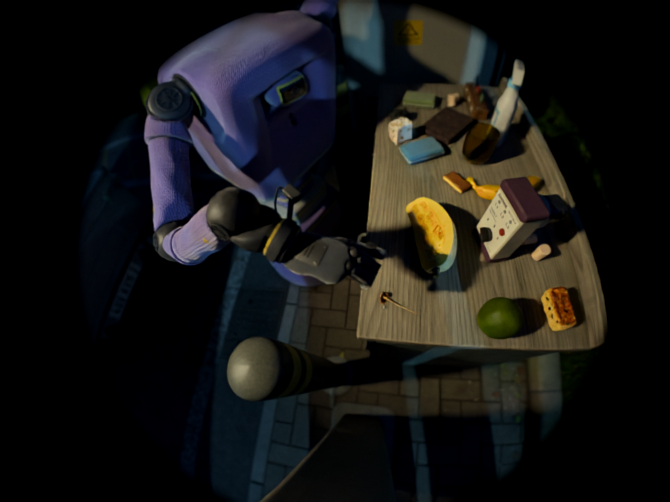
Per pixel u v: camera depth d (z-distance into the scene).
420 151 0.599
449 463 0.939
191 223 0.337
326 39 0.537
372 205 0.568
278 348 0.406
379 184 0.597
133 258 1.262
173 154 0.457
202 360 1.283
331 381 0.808
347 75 0.991
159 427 1.123
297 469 0.384
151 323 1.425
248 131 0.532
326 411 1.106
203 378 1.234
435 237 0.454
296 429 1.081
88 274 0.991
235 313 1.394
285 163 0.714
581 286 0.411
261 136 0.576
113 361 1.327
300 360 0.485
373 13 0.734
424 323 0.430
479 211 0.526
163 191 0.449
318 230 1.140
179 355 1.309
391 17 0.739
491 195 0.514
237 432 1.094
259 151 0.599
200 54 0.436
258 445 1.060
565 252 0.455
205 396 1.189
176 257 0.411
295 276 1.310
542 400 0.920
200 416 1.142
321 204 1.104
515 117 0.671
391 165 0.623
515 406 1.004
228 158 0.626
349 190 1.417
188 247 0.368
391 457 0.978
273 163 0.676
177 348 1.330
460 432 0.997
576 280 0.425
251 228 0.299
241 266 1.539
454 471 0.919
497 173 0.572
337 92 0.904
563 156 1.417
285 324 1.330
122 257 1.204
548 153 0.531
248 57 0.442
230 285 1.484
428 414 1.048
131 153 2.495
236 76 0.434
